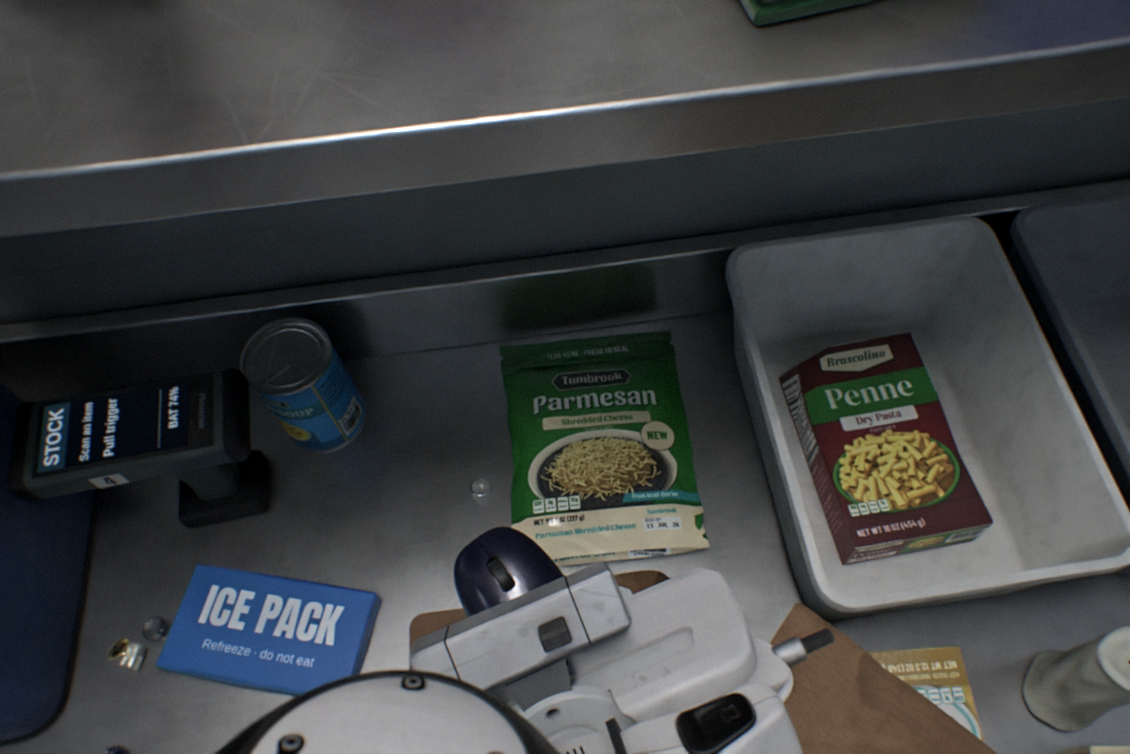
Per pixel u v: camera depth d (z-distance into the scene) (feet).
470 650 1.108
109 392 2.097
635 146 1.060
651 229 2.461
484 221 2.326
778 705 1.034
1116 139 2.426
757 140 1.083
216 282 2.386
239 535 2.416
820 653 1.996
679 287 2.603
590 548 2.282
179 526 2.433
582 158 1.064
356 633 2.202
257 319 2.434
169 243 2.223
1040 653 2.180
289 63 1.046
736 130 1.063
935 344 2.642
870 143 2.287
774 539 2.379
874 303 2.616
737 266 2.350
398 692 0.639
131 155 0.976
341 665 2.164
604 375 2.558
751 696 1.057
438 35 1.066
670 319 2.747
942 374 2.604
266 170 1.006
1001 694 2.168
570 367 2.583
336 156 1.003
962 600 2.266
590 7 1.087
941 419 2.366
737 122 1.051
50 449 2.017
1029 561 2.279
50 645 2.178
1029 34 1.046
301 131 0.989
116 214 1.032
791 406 2.537
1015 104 1.096
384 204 2.214
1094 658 1.880
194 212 1.048
